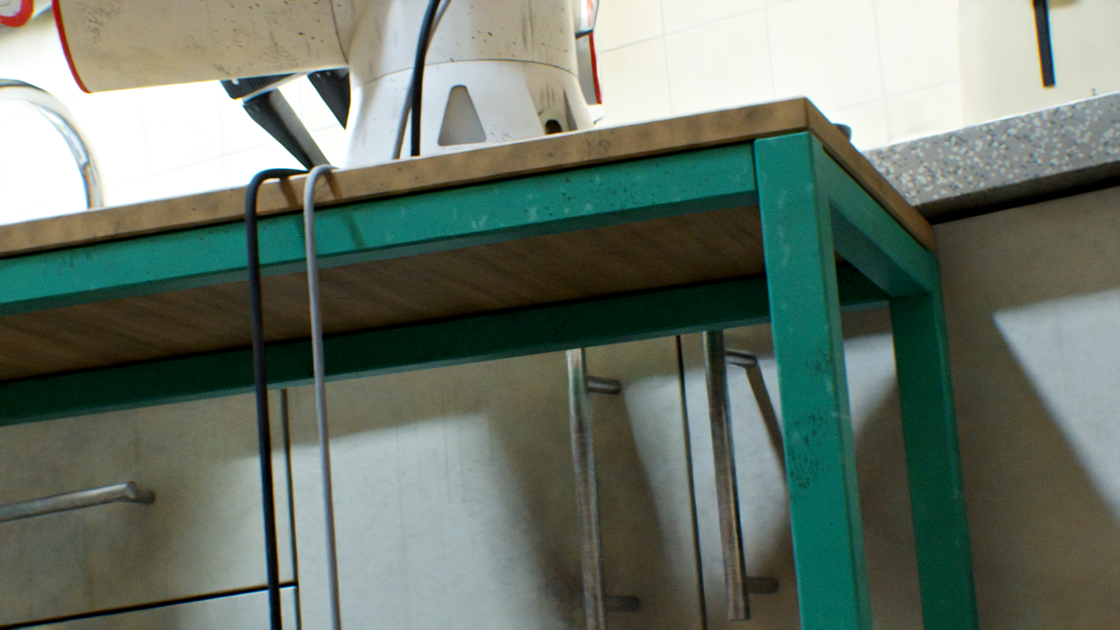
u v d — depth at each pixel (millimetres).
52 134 2704
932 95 2130
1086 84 1635
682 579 1544
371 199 1220
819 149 1170
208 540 1758
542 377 1617
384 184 1214
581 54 1961
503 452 1628
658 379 1569
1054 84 1649
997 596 1429
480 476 1636
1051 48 1654
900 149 1456
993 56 1680
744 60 2236
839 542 1125
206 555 1758
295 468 1722
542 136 1196
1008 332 1442
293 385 1552
